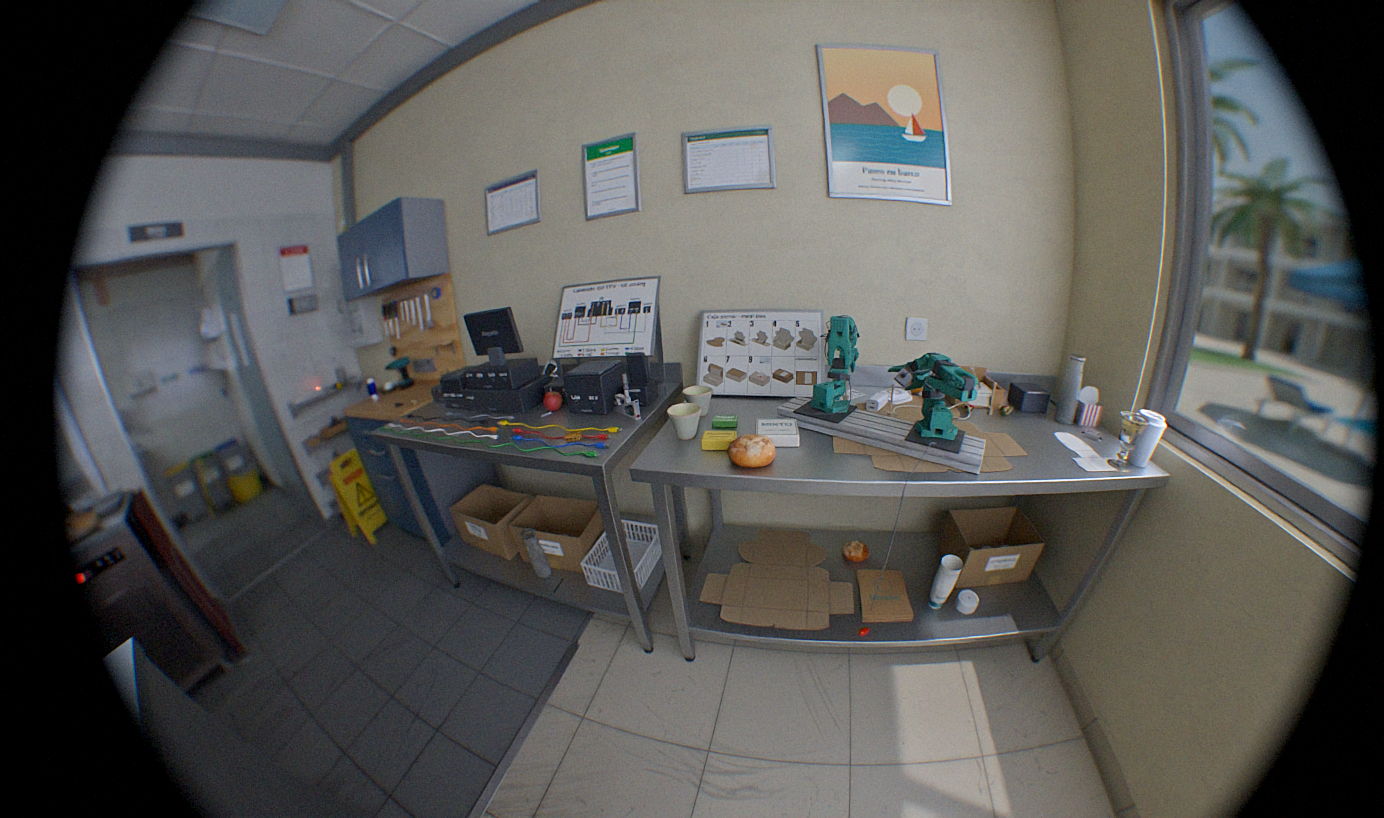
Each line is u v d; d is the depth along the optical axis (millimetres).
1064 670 804
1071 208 900
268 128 880
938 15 751
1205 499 431
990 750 685
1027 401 998
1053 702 744
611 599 1255
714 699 1055
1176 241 511
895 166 1039
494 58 1101
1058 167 858
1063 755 568
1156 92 387
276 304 1335
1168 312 585
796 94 1015
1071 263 977
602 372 1168
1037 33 659
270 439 1636
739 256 1290
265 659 765
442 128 1275
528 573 1359
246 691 593
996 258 1066
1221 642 291
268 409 1455
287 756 476
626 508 1840
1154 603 525
